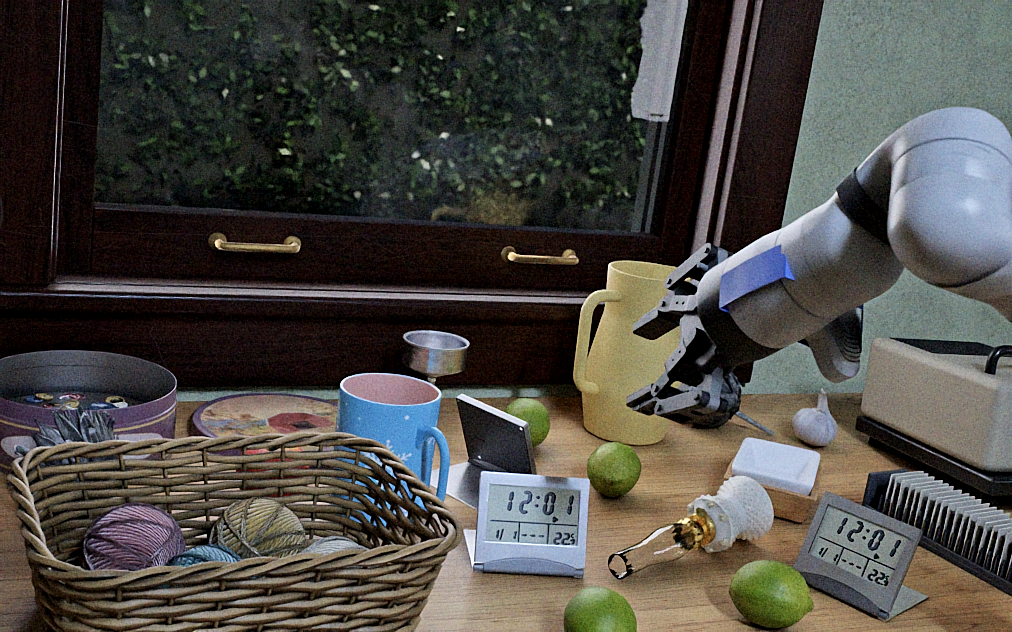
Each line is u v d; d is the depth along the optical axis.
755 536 1.196
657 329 0.977
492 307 1.513
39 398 1.245
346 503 1.042
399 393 1.195
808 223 0.779
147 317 1.356
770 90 1.615
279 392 1.466
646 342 1.415
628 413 1.428
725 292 0.829
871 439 1.578
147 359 1.370
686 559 1.155
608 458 1.258
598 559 1.128
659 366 1.423
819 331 0.845
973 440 1.376
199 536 1.062
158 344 1.370
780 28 1.595
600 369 1.436
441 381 1.534
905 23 1.705
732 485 1.199
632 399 0.947
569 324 1.590
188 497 0.992
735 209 1.644
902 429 1.501
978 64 1.781
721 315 0.839
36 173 1.262
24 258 1.281
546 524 1.083
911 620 1.091
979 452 1.366
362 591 0.848
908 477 1.306
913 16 1.707
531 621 0.995
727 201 1.638
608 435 1.447
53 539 0.933
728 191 1.636
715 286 0.845
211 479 1.002
